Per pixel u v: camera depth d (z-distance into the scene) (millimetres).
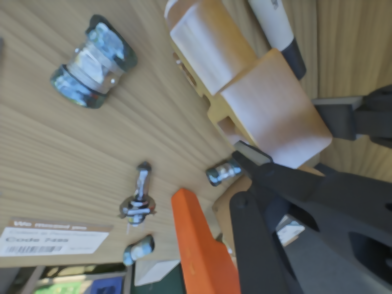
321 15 118
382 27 97
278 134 68
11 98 83
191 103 125
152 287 1752
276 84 65
